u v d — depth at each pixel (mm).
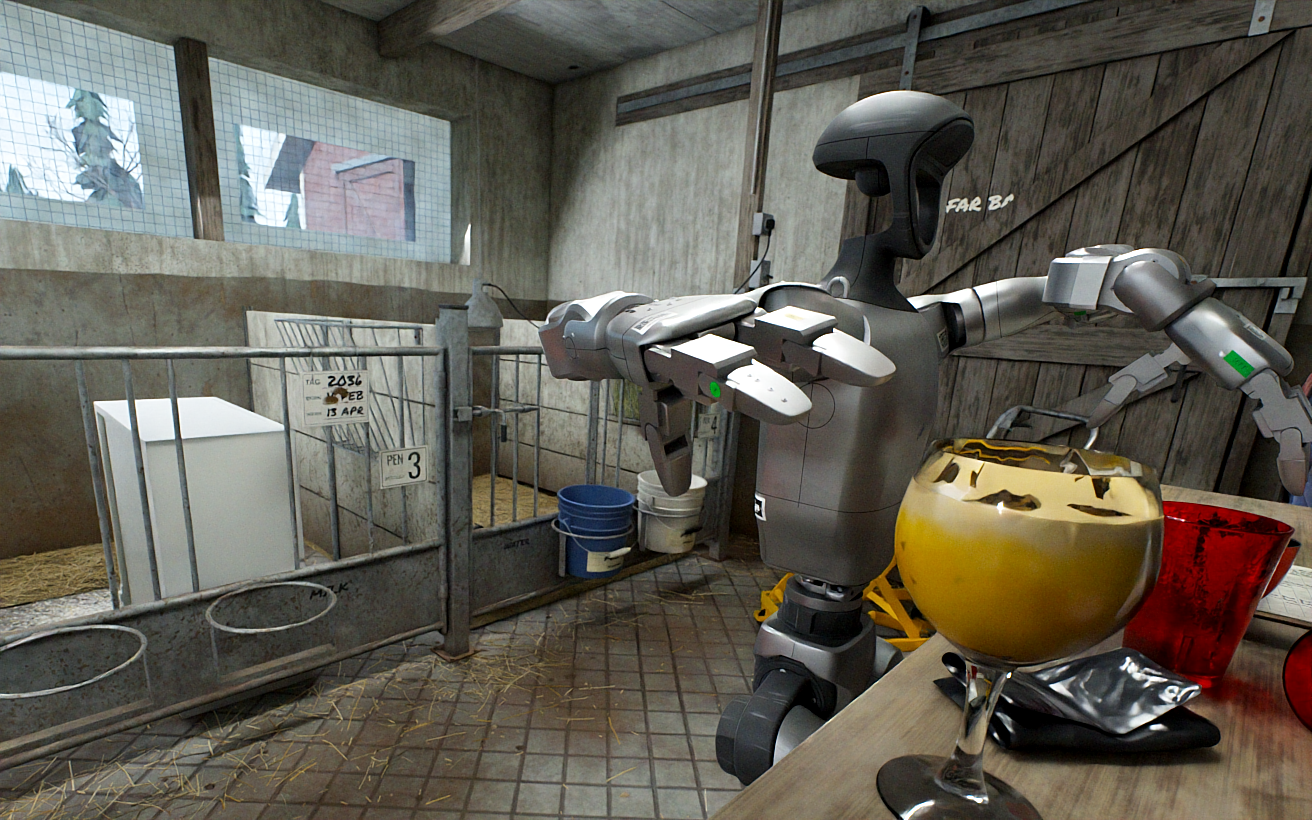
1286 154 1929
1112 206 2235
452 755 1685
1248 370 522
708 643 2341
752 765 681
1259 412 526
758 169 2726
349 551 2663
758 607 2656
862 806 344
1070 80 2265
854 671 731
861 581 690
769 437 679
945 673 483
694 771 1668
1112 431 2323
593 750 1732
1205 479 2154
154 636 1548
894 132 597
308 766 1615
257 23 2911
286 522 1847
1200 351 544
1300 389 551
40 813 1428
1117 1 2183
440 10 2889
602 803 1542
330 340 2497
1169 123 2109
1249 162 1999
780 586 2412
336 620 1869
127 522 2074
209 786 1524
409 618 2040
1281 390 513
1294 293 1931
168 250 2860
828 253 2999
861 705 438
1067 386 2396
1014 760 387
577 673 2106
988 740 405
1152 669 425
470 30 3301
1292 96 1904
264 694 1903
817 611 738
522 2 2976
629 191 3749
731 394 317
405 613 2026
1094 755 394
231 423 1852
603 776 1635
